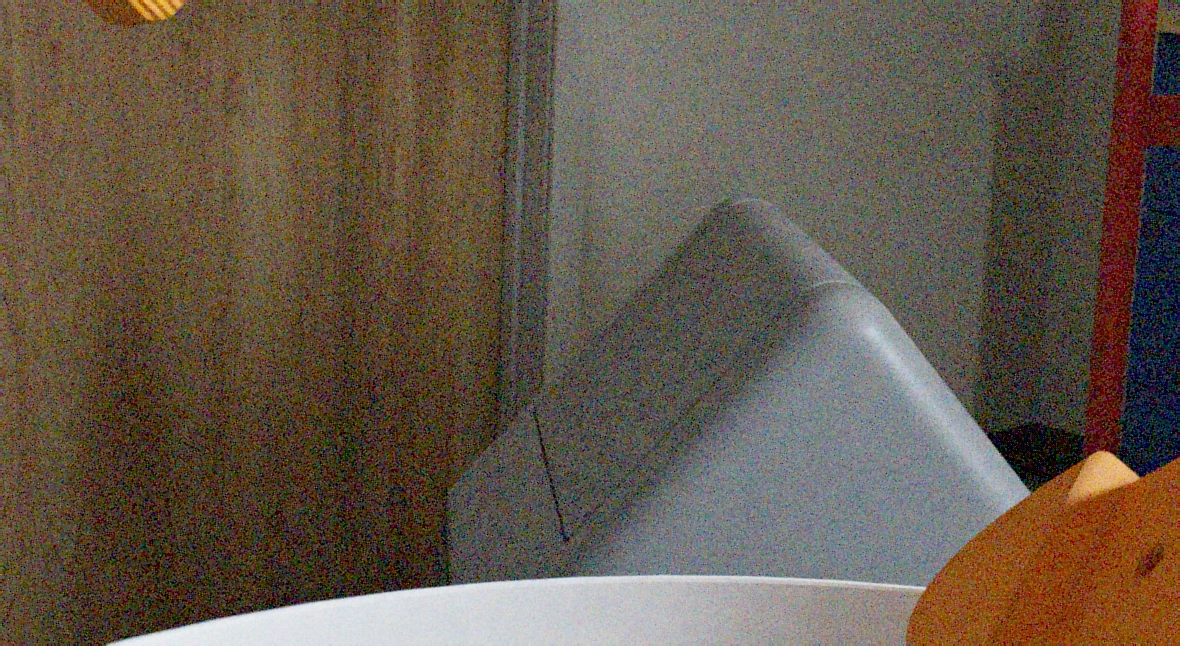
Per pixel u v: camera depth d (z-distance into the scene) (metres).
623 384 1.182
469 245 2.961
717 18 3.114
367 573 2.938
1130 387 3.110
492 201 2.976
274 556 2.823
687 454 1.018
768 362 1.019
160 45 2.572
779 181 3.268
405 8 2.814
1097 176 3.704
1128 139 1.417
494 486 1.242
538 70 2.921
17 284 2.497
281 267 2.750
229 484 2.753
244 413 2.750
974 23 3.530
